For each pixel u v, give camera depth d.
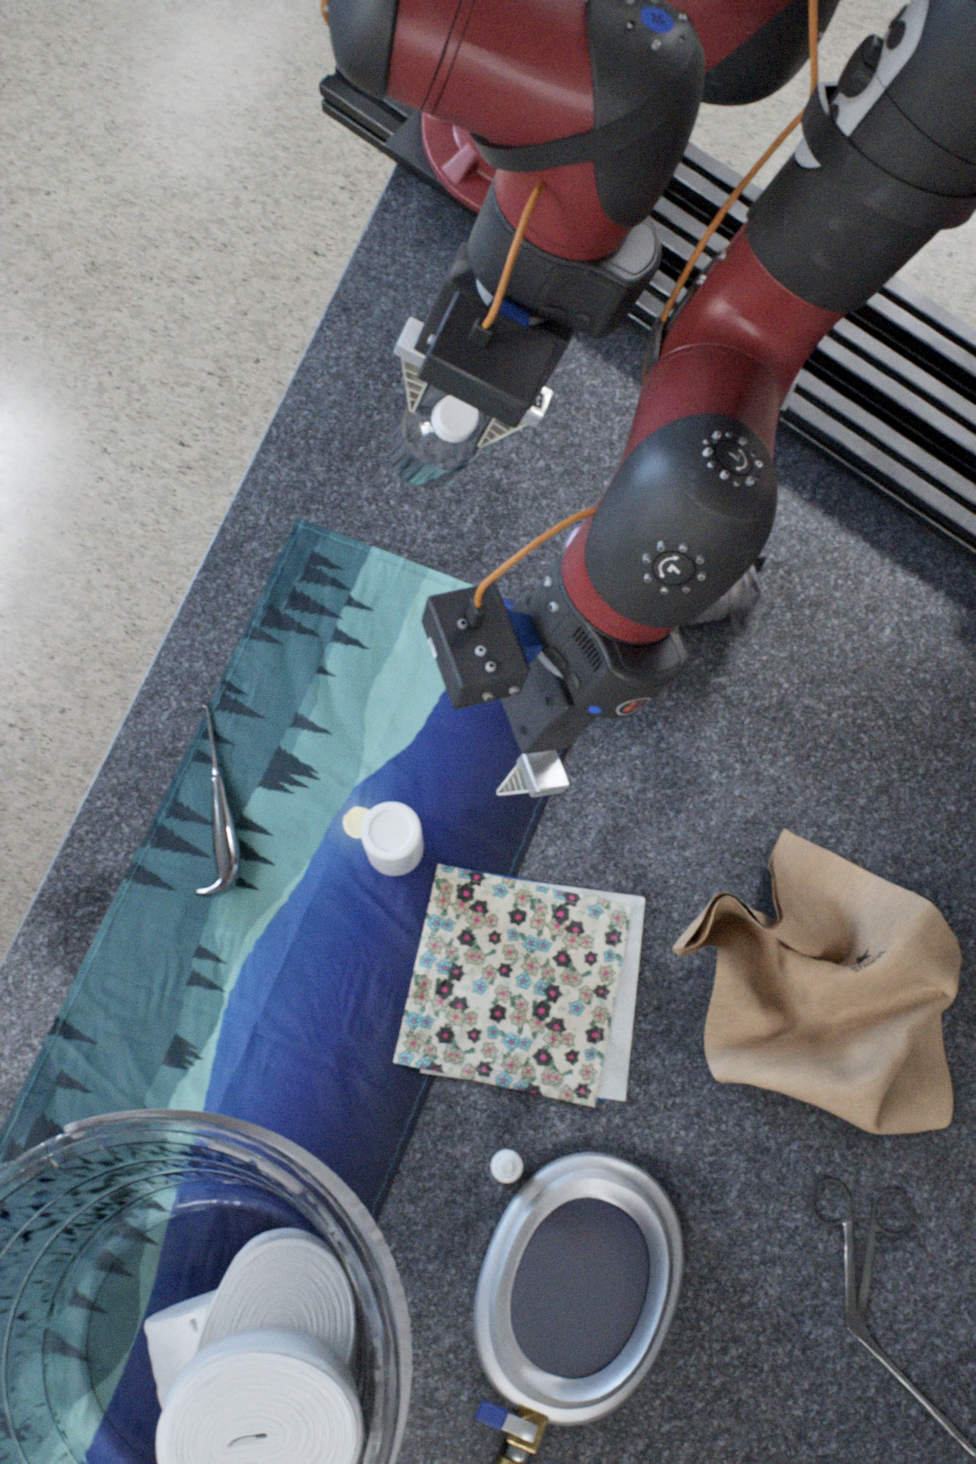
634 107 0.750
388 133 1.387
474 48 0.737
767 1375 1.132
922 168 0.749
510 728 1.270
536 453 1.342
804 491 1.332
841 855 1.242
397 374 1.363
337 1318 0.970
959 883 1.236
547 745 0.995
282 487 1.332
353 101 1.394
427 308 1.381
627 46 0.741
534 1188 1.148
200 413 2.421
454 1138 1.179
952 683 1.284
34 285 2.484
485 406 0.866
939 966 1.165
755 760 1.264
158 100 2.584
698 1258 1.155
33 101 2.582
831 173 0.776
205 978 1.211
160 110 2.578
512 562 0.858
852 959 1.201
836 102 0.775
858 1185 1.170
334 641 1.291
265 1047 1.196
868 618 1.300
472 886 1.229
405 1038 1.197
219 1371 0.882
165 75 2.598
